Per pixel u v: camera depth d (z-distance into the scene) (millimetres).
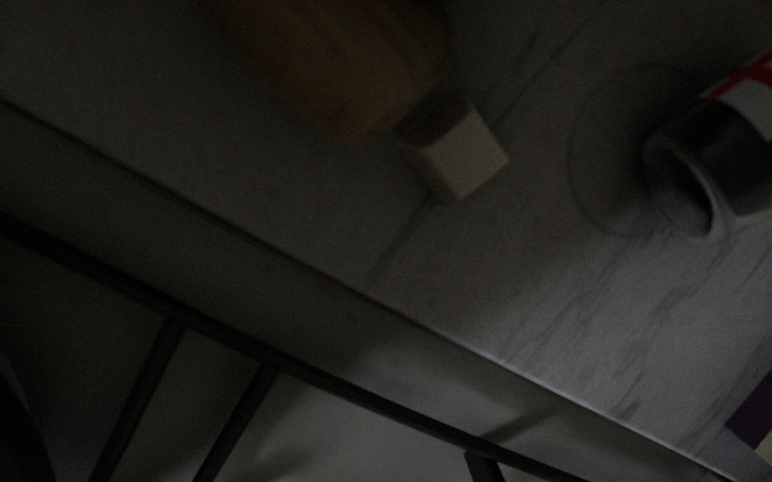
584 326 170
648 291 169
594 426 215
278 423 187
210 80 124
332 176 138
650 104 145
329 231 143
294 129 132
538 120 142
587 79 140
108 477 168
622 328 173
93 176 145
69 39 115
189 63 122
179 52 120
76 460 179
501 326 164
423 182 143
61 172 143
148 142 127
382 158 139
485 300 159
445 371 190
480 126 123
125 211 151
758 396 194
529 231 154
